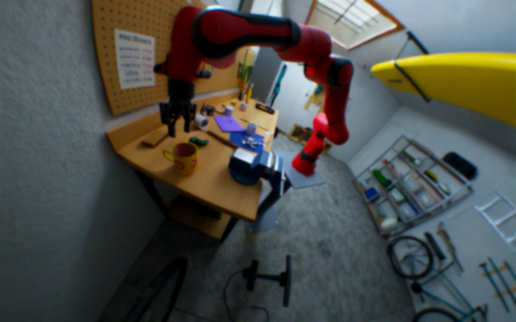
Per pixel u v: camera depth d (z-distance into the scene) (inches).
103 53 6.55
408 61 28.07
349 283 37.23
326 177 100.67
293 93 115.58
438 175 48.24
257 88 67.76
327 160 132.55
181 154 15.79
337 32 63.09
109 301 12.55
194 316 19.32
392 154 91.71
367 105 103.00
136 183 19.49
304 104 119.99
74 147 7.40
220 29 5.85
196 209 37.08
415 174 65.47
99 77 7.62
